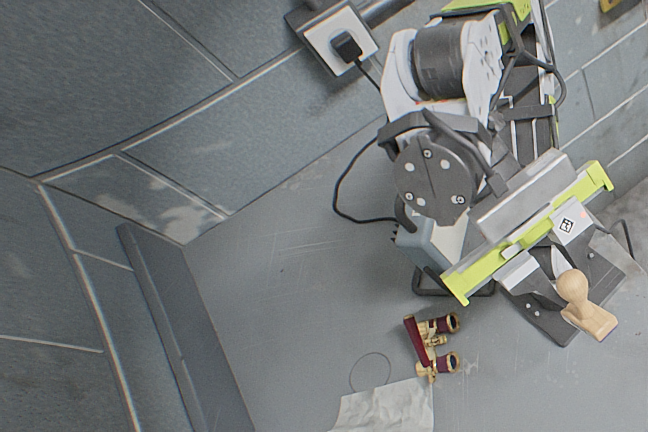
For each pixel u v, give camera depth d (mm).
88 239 853
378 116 1102
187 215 1015
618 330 777
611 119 1558
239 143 976
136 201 953
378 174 985
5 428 584
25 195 838
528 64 658
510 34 499
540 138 650
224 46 864
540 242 659
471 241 888
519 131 658
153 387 737
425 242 718
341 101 1033
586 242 531
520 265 509
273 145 1015
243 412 819
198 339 847
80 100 831
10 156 847
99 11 780
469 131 405
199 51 855
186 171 960
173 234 1026
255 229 983
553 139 640
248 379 856
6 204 802
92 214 905
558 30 1223
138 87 846
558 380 762
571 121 1460
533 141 657
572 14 1216
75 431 620
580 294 527
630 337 769
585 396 746
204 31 839
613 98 1500
